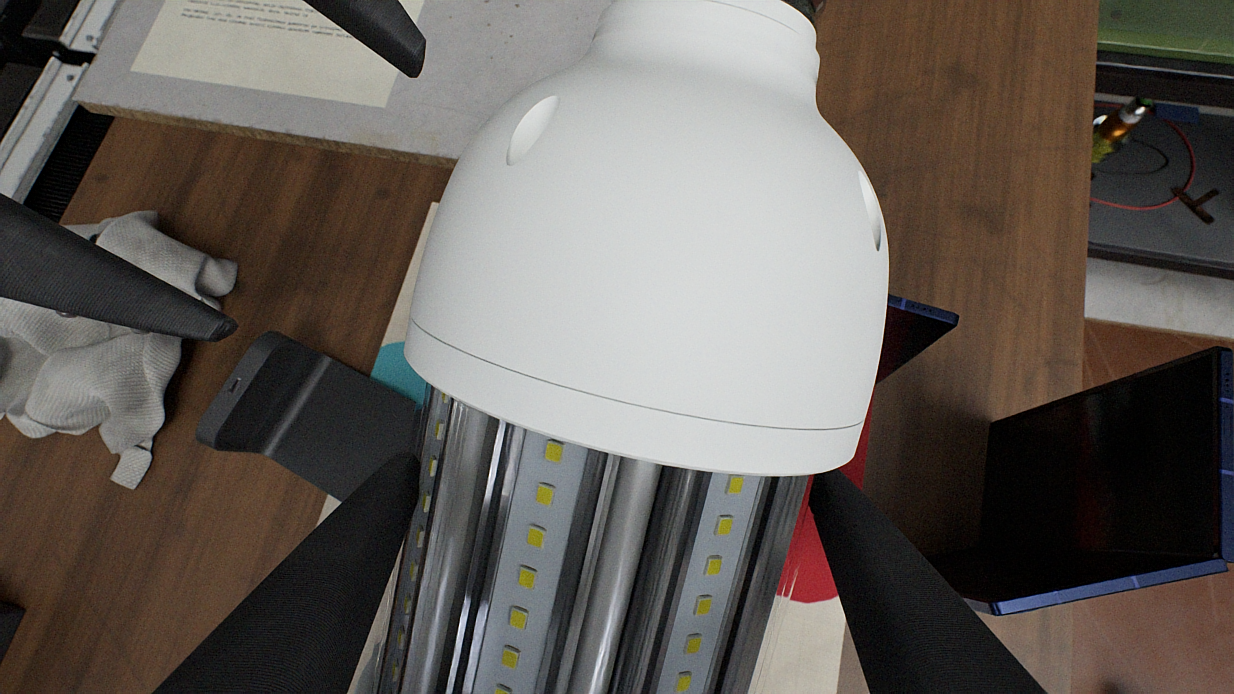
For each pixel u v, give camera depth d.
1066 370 0.368
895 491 0.357
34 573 0.387
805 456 0.093
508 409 0.088
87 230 0.447
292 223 0.444
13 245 0.085
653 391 0.084
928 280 0.391
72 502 0.398
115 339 0.386
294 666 0.078
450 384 0.094
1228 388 0.207
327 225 0.441
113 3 0.872
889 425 0.367
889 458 0.362
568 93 0.094
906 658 0.083
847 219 0.092
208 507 0.389
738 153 0.086
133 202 0.461
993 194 0.404
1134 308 1.103
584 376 0.084
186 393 0.413
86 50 0.851
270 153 0.463
